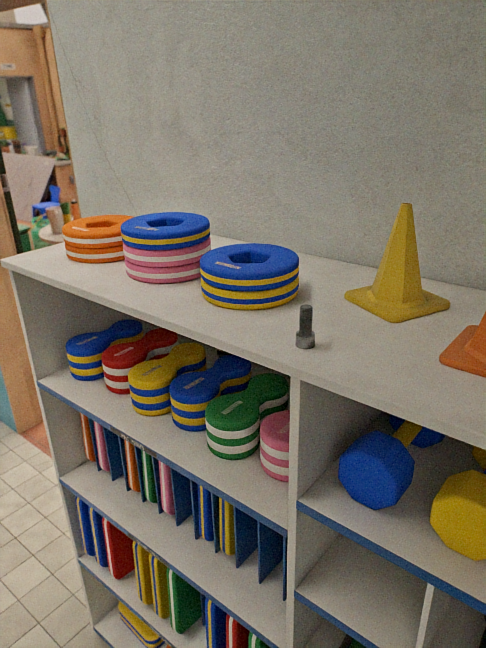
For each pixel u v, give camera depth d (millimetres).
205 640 1410
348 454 819
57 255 1256
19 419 2944
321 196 1139
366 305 902
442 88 907
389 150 1006
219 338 822
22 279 1271
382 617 890
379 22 936
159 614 1426
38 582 2071
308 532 925
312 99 1073
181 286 1039
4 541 2264
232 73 1178
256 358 779
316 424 834
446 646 842
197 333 850
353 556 1006
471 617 886
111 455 1470
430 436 933
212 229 1392
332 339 807
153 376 1195
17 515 2401
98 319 1484
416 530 786
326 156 1098
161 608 1416
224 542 1207
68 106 1611
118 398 1287
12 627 1900
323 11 995
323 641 1076
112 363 1265
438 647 841
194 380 1174
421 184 988
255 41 1112
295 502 854
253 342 805
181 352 1299
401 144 987
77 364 1343
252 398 1101
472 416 614
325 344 793
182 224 1064
